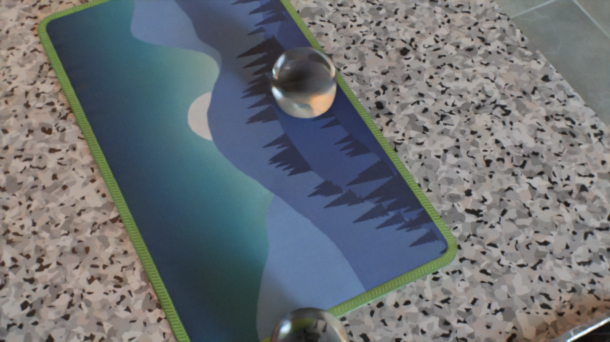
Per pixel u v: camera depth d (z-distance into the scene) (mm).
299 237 372
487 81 425
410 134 406
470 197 386
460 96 419
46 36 438
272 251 368
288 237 372
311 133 404
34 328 348
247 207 380
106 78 422
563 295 359
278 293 357
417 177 392
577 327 345
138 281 361
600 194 388
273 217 377
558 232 376
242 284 359
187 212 379
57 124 407
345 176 390
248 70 426
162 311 353
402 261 366
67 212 380
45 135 404
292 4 454
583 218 380
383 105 416
